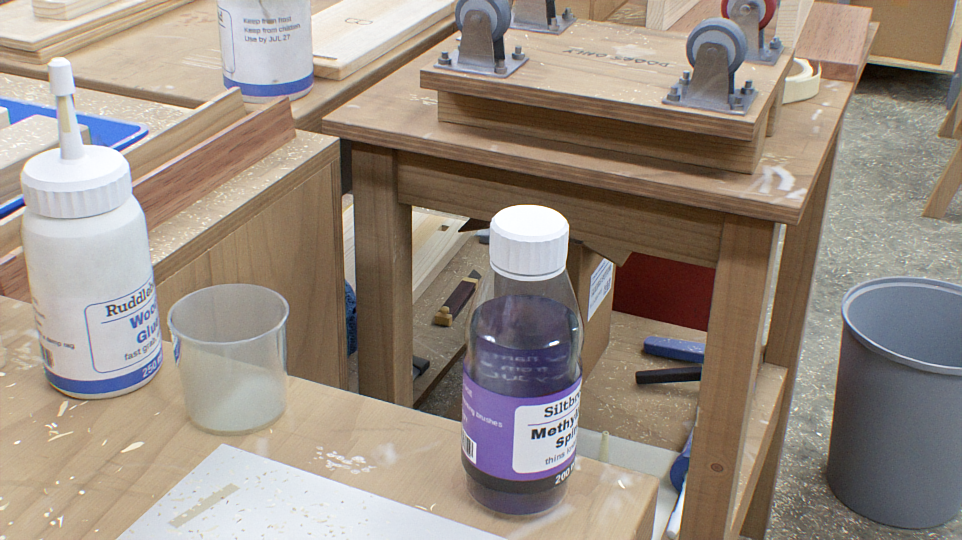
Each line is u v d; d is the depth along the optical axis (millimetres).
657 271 1755
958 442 1704
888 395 1693
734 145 992
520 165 1030
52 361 588
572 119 1039
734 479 1118
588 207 1055
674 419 1501
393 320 1193
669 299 1768
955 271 2562
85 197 546
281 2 1078
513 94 1007
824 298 2440
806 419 2053
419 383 1733
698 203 977
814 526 1801
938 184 2777
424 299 1956
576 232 1072
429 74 1030
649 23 1290
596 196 1047
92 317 570
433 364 1780
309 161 1009
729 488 1117
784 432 1688
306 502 516
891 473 1752
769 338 1610
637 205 1034
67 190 543
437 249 2057
